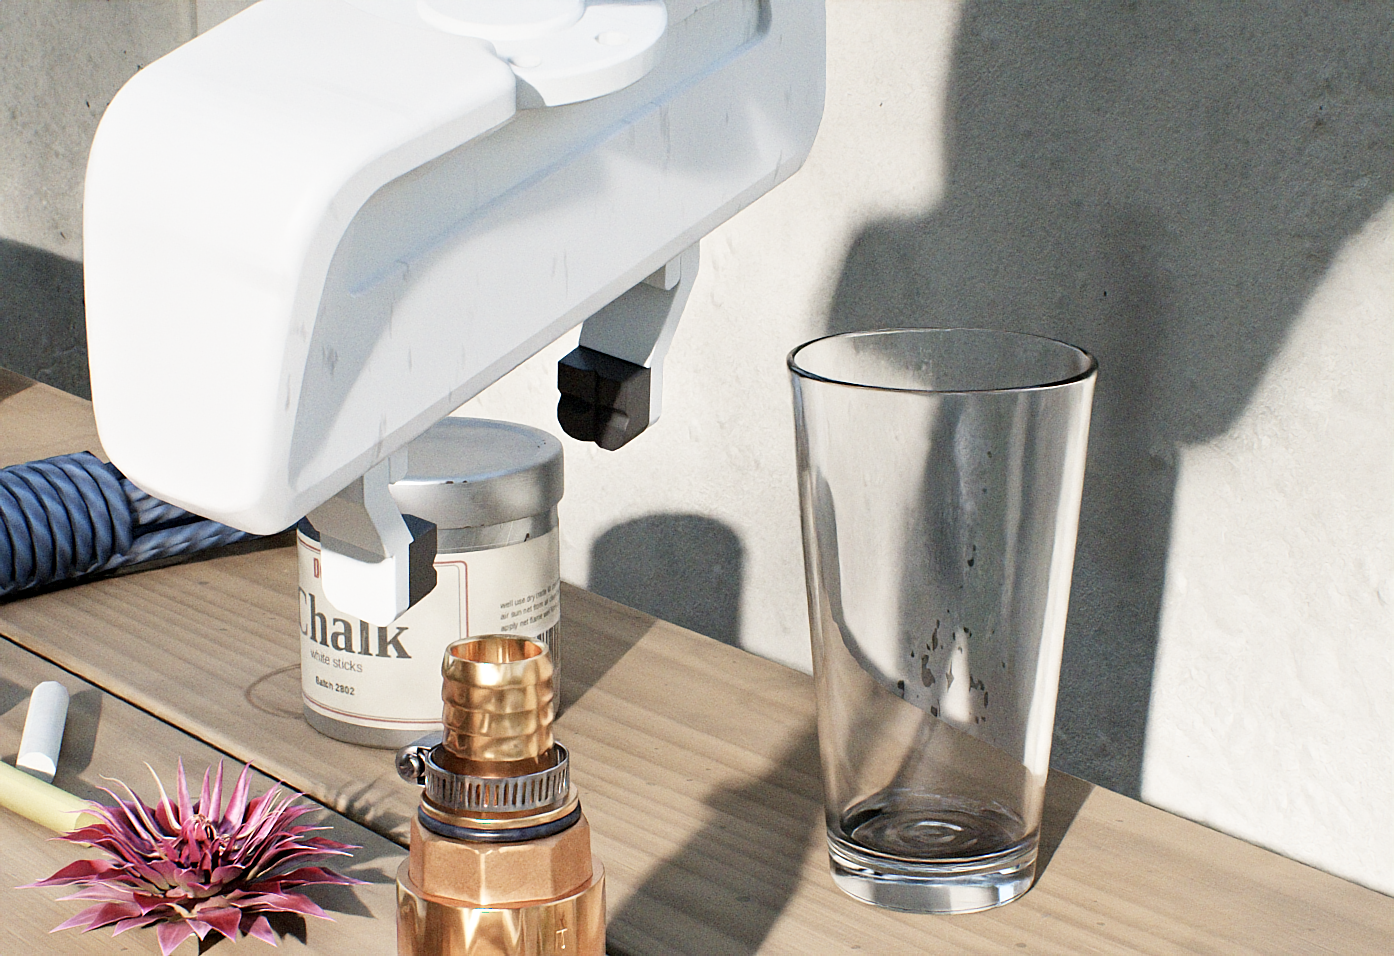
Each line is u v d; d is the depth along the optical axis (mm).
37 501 1199
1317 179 1032
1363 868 1061
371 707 1042
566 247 635
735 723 1074
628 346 701
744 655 1146
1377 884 1057
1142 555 1121
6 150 1764
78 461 1226
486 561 1033
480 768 720
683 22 654
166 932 873
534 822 719
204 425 567
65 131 1705
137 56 1629
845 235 1222
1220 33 1056
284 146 553
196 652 1149
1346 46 1015
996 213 1154
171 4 1594
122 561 1226
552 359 1389
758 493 1288
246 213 551
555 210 627
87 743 1053
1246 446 1074
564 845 724
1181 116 1075
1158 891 929
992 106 1147
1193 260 1081
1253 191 1055
